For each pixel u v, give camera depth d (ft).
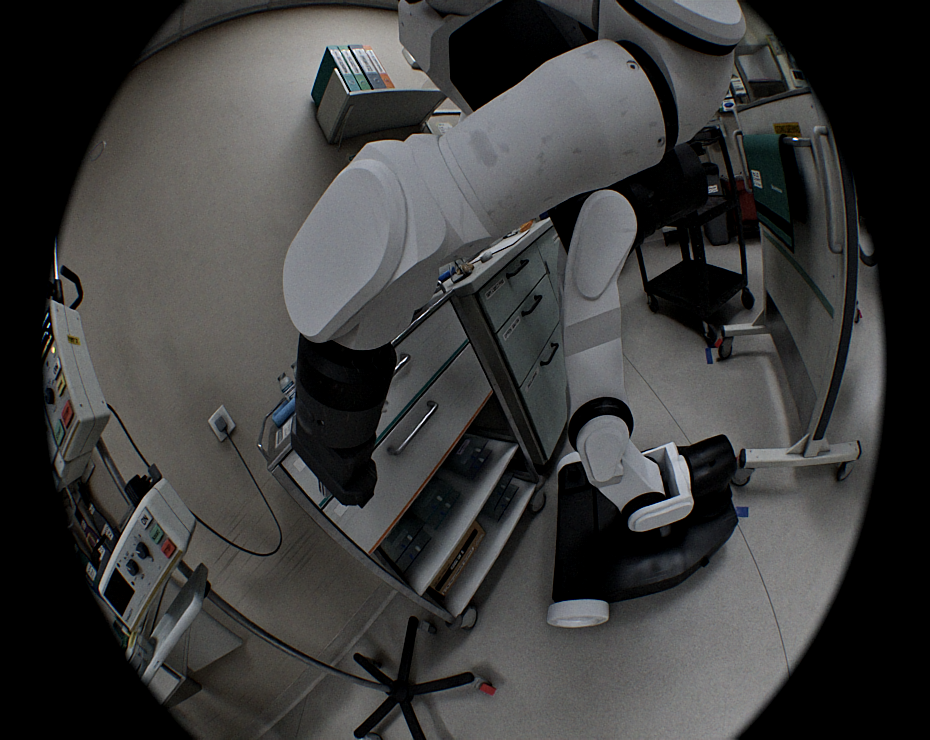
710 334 3.485
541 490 3.360
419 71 3.985
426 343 2.205
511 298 3.164
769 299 1.936
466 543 2.832
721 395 2.764
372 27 3.037
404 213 0.330
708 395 2.957
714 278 3.808
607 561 1.964
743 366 2.706
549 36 0.549
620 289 7.237
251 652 1.586
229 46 1.166
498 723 1.323
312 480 1.504
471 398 2.535
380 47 3.260
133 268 1.092
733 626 0.783
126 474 0.943
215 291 2.012
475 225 0.387
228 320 2.150
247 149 2.043
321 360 0.550
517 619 2.346
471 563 2.803
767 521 1.174
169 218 1.407
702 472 1.525
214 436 1.971
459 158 0.341
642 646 1.350
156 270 1.375
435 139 0.358
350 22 2.660
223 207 1.961
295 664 1.993
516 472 3.526
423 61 0.718
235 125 1.813
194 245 1.744
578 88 0.235
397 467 1.967
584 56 0.215
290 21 1.783
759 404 2.108
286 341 2.672
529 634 2.124
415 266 0.364
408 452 2.043
